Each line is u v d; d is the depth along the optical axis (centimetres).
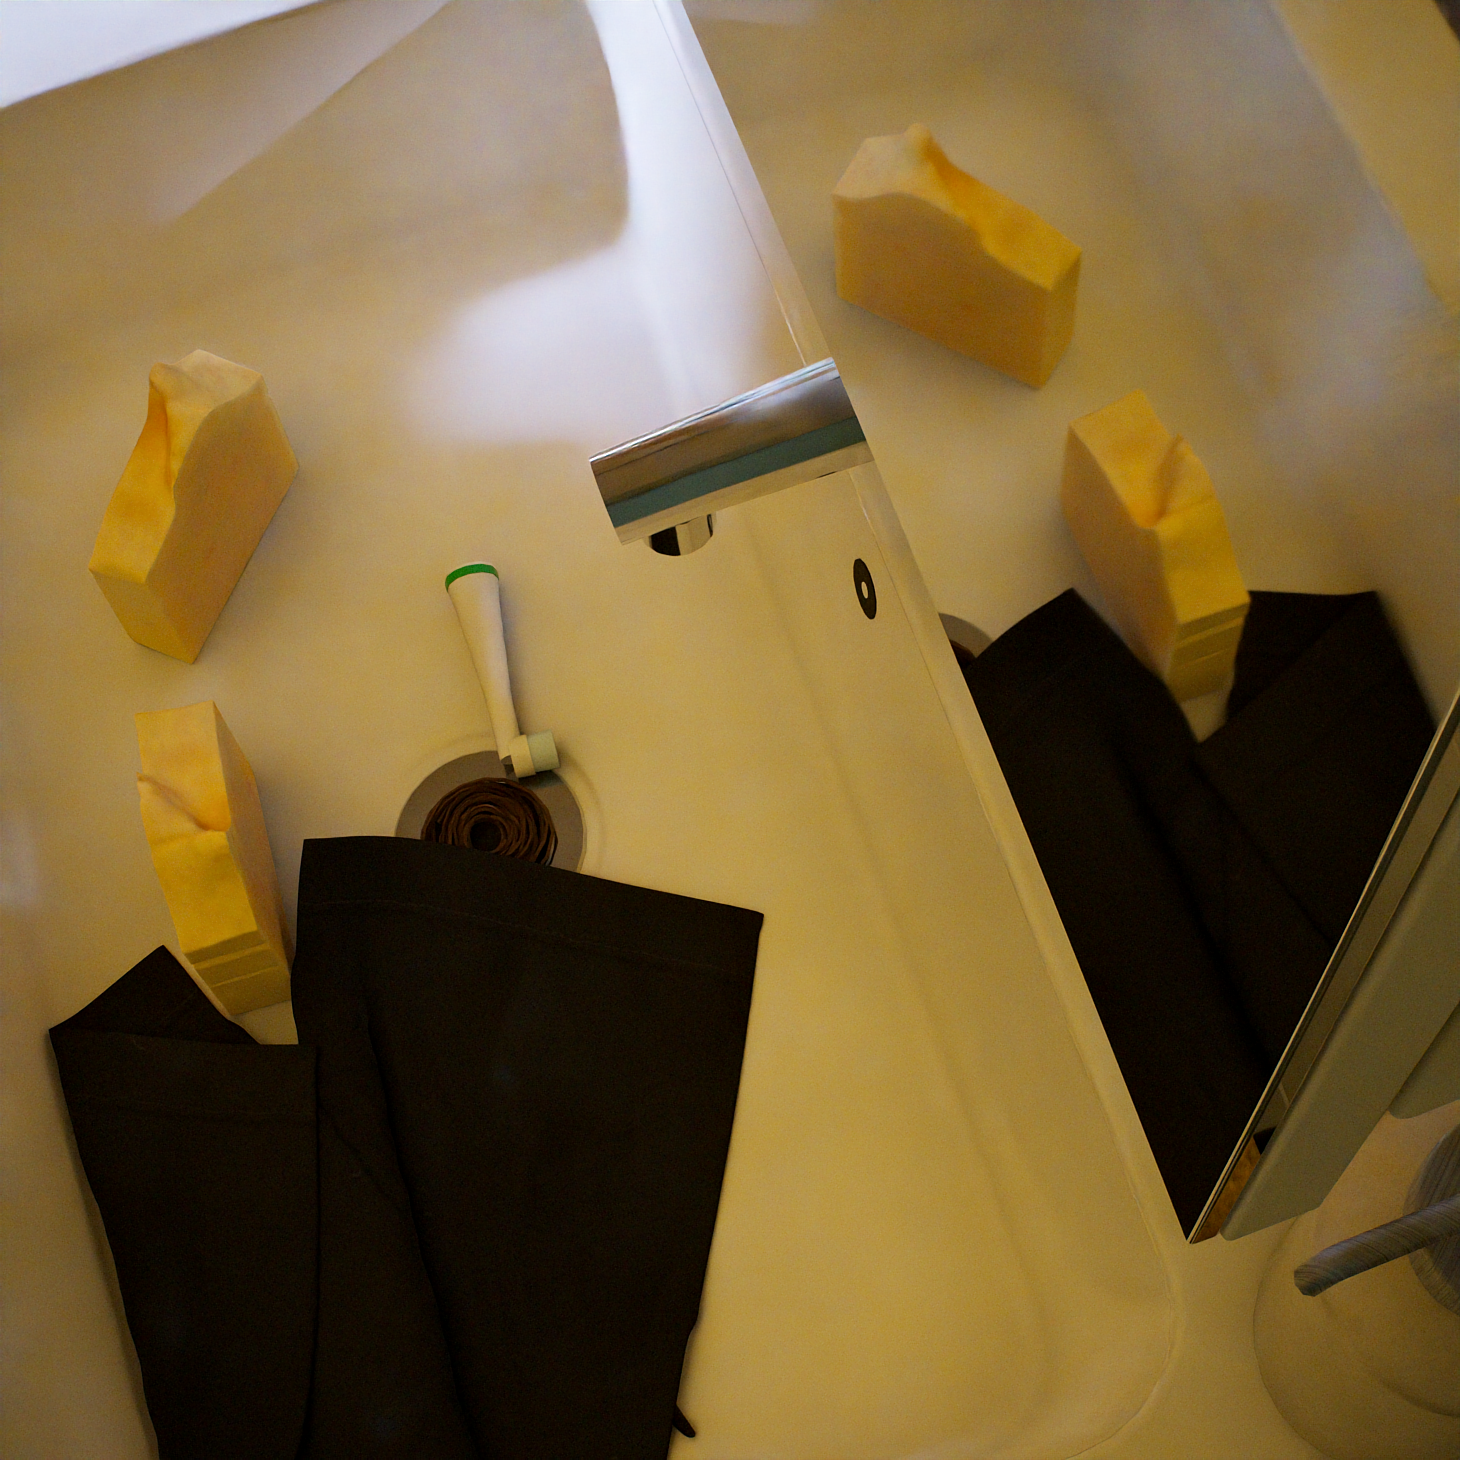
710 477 62.3
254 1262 74.0
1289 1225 61.7
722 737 80.7
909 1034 76.3
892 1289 73.2
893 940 77.2
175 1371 72.2
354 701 82.1
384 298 88.4
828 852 78.9
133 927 79.4
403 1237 73.1
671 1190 74.6
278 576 84.1
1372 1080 21.8
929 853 72.6
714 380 82.8
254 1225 74.5
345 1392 71.8
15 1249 68.7
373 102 83.9
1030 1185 70.5
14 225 83.1
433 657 82.5
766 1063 76.3
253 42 80.3
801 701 80.7
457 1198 74.8
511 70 84.6
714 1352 72.8
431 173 87.2
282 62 81.3
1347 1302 50.8
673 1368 72.1
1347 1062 20.8
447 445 85.7
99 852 80.5
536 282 88.2
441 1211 74.7
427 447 85.7
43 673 83.3
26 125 79.9
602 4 82.0
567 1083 76.1
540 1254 73.7
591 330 87.2
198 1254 74.0
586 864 79.3
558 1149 75.1
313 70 82.0
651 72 81.2
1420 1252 48.5
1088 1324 68.1
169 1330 72.7
